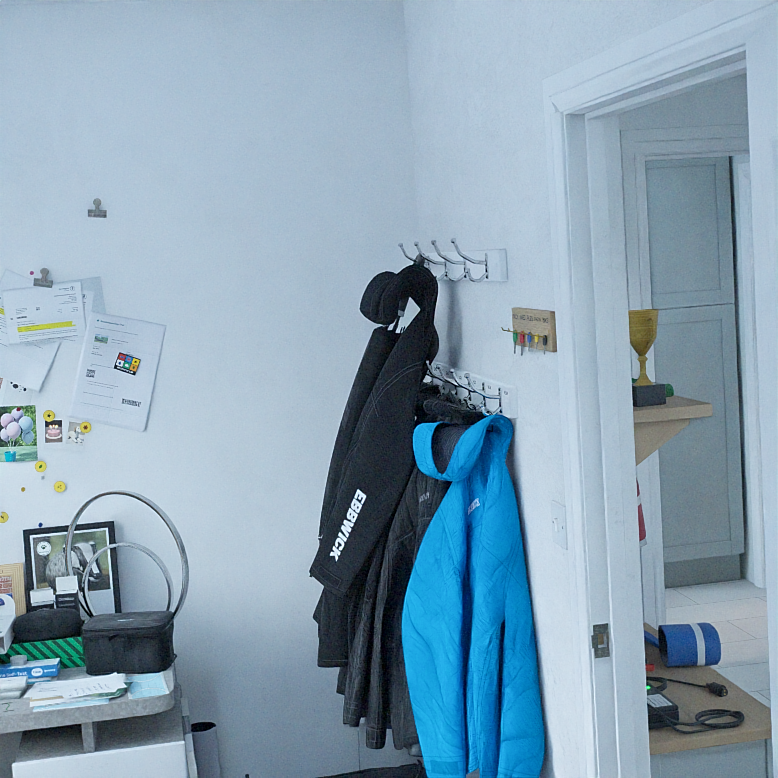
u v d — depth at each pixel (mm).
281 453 3740
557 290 2509
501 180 2875
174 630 3728
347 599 3290
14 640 3543
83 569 3636
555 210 2482
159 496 3687
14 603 3509
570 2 2346
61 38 3531
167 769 3150
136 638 3312
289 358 3720
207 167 3631
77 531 3642
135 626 3305
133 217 3607
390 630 3156
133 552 3688
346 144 3696
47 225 3567
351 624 3275
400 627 3148
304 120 3669
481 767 2894
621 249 2471
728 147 3897
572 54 2359
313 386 3740
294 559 3774
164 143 3604
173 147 3610
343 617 3292
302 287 3709
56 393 3610
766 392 1601
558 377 2597
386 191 3729
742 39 1697
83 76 3550
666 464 6499
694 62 1851
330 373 3745
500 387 2959
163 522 3696
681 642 3081
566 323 2486
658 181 6362
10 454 3599
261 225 3673
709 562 6650
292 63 3649
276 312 3702
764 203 1550
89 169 3574
